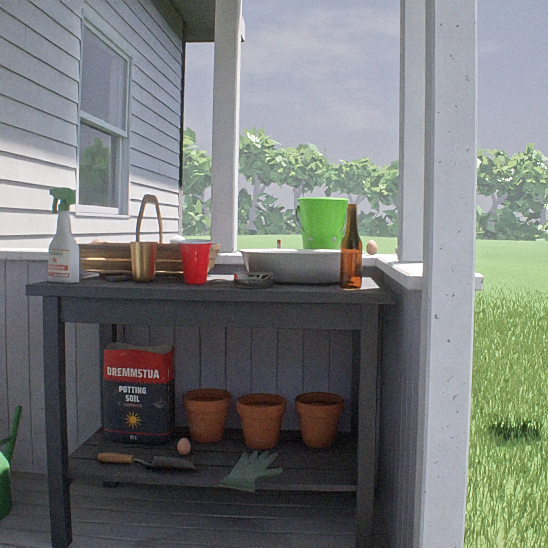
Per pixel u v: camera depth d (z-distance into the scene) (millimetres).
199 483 1576
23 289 2067
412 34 1622
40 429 2077
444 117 1146
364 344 1545
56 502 1572
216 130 2044
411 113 1627
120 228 3821
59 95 2875
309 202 2019
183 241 1701
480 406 3025
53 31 2761
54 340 1561
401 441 1498
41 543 1596
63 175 2949
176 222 5312
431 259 1155
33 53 2567
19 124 2475
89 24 3231
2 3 2276
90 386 2069
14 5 2376
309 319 1556
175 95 5150
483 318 6060
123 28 3755
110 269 1783
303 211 2044
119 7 3658
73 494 1931
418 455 1226
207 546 1641
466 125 1146
